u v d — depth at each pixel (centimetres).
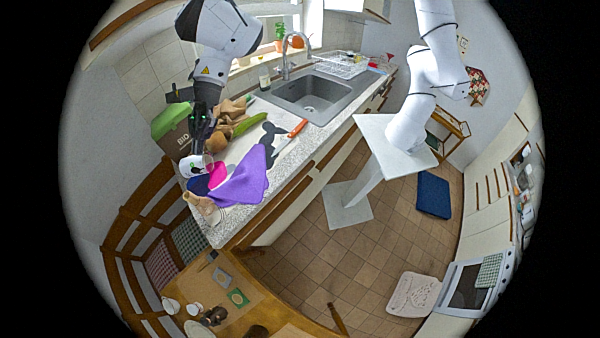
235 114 57.6
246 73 67.9
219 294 30.2
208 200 33.9
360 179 84.7
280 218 71.5
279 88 78.8
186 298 24.9
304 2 70.8
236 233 36.2
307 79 92.4
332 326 56.3
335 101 92.5
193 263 36.4
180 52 34.0
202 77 22.6
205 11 10.2
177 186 63.2
